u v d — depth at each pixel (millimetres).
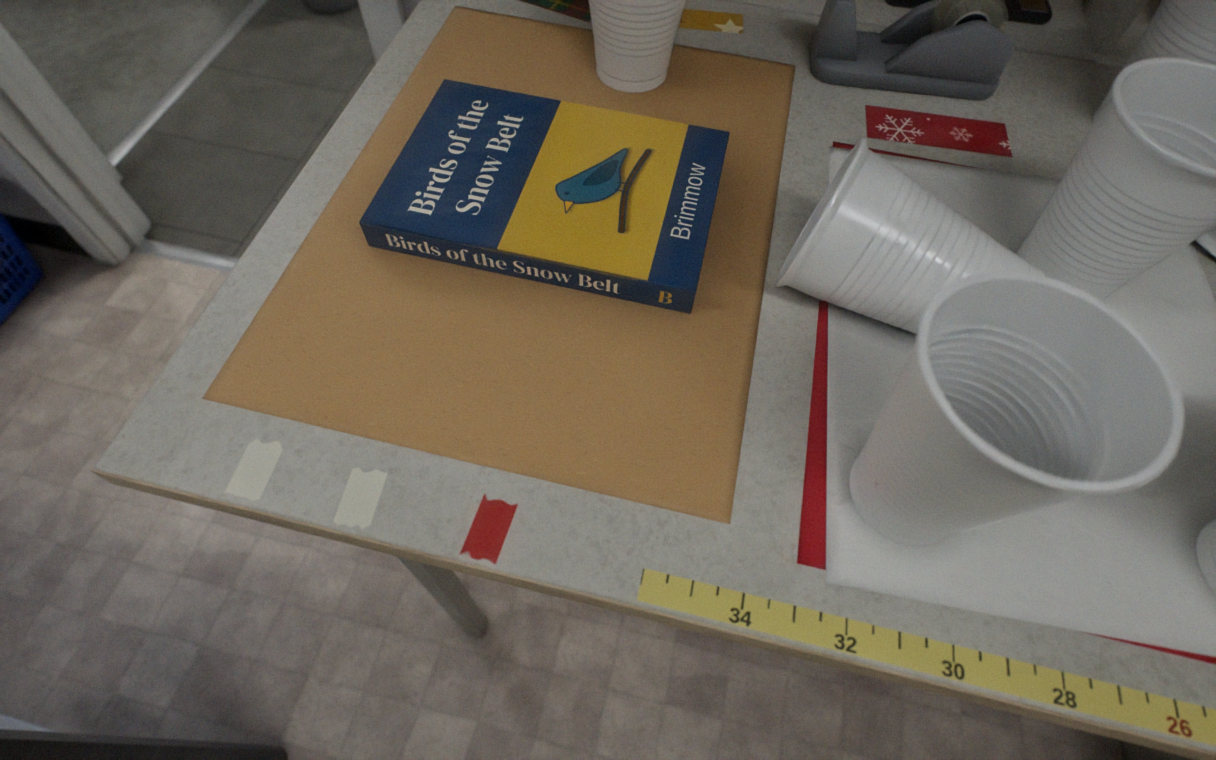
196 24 2030
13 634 1120
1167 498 348
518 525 328
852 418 366
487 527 326
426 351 379
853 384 378
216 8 2077
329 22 2061
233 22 2038
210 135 1775
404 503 332
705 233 405
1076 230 365
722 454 352
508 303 399
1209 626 315
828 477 347
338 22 2063
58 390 1362
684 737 1078
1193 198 312
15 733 561
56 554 1191
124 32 1995
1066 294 258
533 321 393
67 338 1428
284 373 368
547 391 368
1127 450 243
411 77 508
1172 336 404
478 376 372
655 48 476
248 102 1851
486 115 454
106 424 1326
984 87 508
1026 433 299
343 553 1211
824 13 508
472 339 384
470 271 411
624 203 416
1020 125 506
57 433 1312
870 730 1093
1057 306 264
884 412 291
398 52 524
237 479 334
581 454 349
